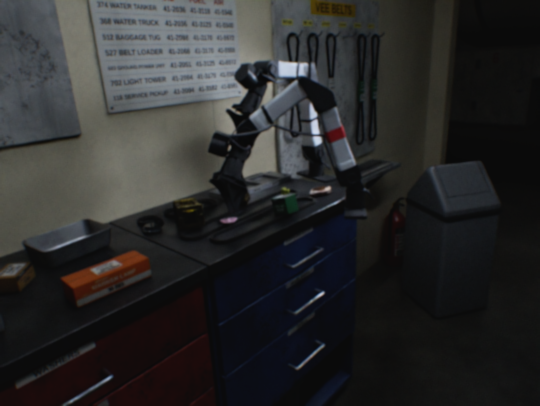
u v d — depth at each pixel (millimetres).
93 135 1291
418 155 3214
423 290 2382
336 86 2182
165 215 1385
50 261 1052
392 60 2627
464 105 4864
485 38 5040
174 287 964
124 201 1412
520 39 4850
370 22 2314
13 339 784
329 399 1723
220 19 1564
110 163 1350
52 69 1157
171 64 1443
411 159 3129
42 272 1047
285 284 1308
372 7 2301
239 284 1145
